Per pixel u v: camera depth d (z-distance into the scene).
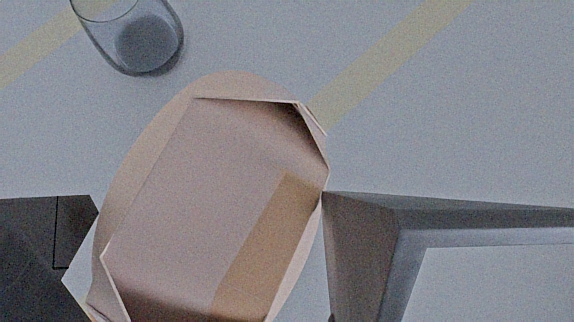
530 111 0.361
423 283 0.327
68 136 0.379
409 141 0.360
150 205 0.113
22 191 0.367
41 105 0.390
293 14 0.402
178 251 0.114
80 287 0.341
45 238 0.107
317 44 0.392
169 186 0.116
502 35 0.383
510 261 0.327
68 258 0.118
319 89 0.378
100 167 0.369
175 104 0.129
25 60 0.405
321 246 0.339
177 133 0.119
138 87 0.390
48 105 0.390
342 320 0.074
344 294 0.070
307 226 0.128
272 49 0.393
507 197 0.342
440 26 0.389
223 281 0.116
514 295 0.320
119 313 0.112
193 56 0.396
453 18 0.391
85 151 0.374
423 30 0.389
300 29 0.397
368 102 0.372
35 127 0.384
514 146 0.353
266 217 0.123
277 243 0.123
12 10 0.422
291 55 0.390
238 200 0.121
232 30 0.401
